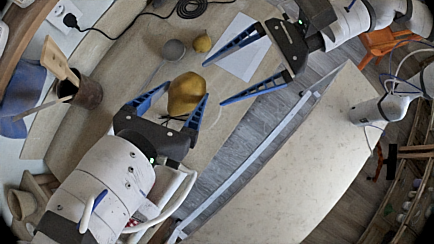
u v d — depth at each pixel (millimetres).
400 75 1574
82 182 144
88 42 634
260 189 782
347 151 797
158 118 697
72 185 139
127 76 746
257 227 759
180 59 752
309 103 1538
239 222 764
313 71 1574
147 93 323
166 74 745
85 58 670
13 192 493
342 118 818
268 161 798
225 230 759
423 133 1312
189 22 774
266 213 767
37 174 707
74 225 107
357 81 841
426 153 1030
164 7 787
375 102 621
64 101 566
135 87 739
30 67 402
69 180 144
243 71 743
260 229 757
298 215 763
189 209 1436
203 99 346
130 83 742
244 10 781
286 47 312
